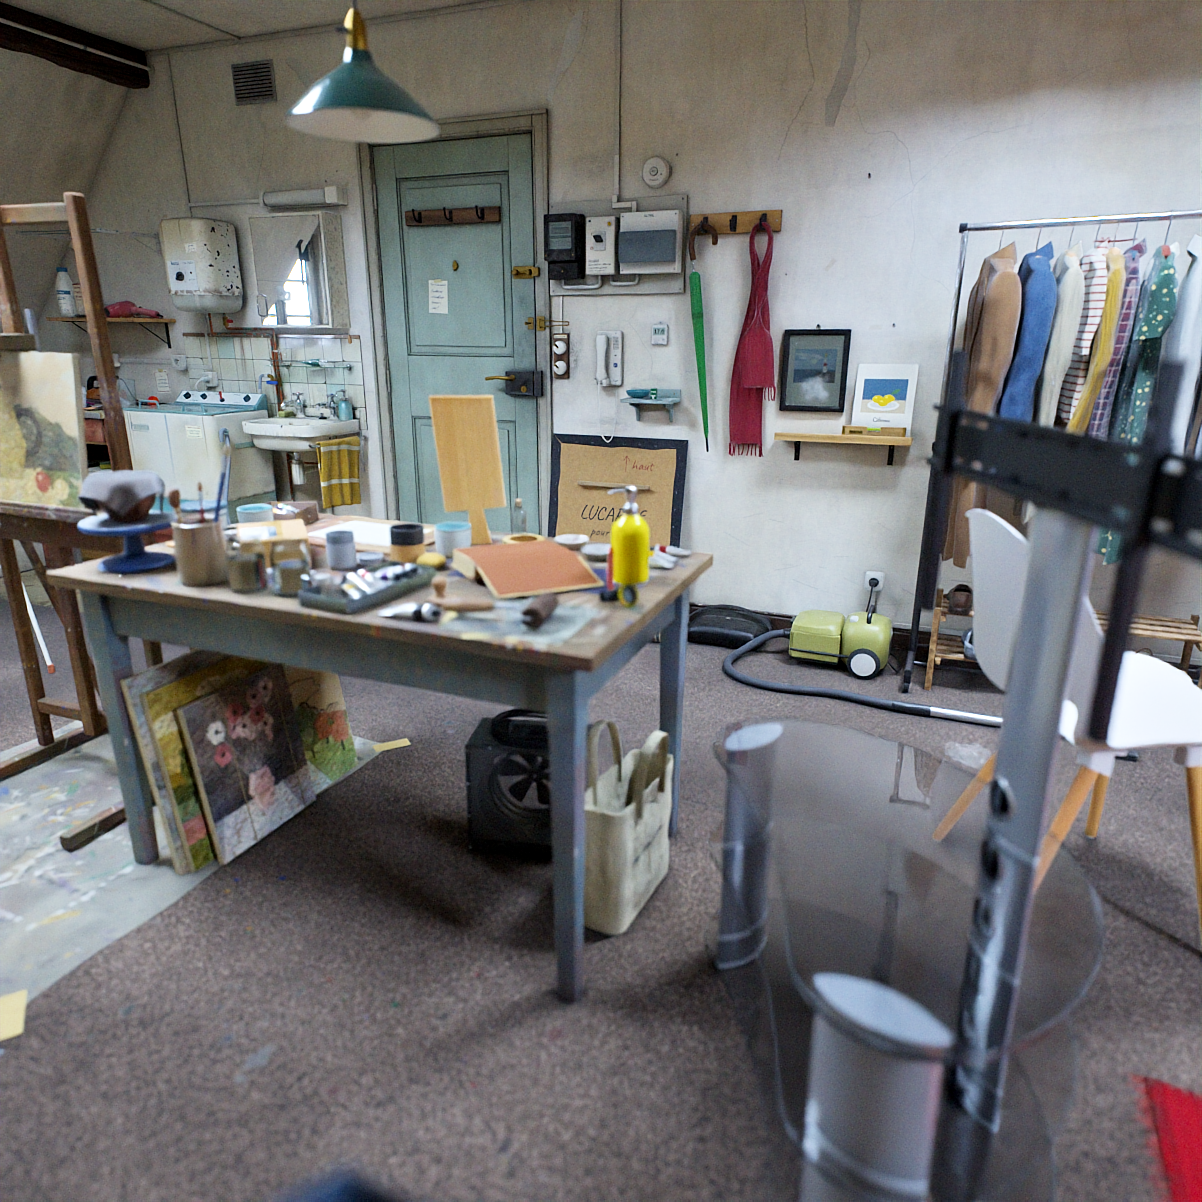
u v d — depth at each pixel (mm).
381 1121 1458
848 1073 1036
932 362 3239
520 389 3903
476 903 1995
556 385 3860
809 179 3235
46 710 2601
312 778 2446
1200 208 2823
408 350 4114
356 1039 1622
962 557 2935
